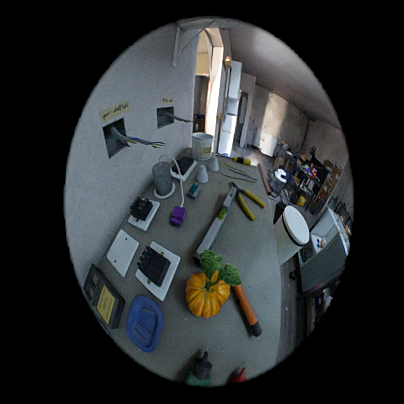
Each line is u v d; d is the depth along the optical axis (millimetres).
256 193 382
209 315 105
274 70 1172
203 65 1596
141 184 298
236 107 1838
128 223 226
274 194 2045
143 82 155
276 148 3767
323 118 1214
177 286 162
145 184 320
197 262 181
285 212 663
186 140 588
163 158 400
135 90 145
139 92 161
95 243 121
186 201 310
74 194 59
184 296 152
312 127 2338
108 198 166
